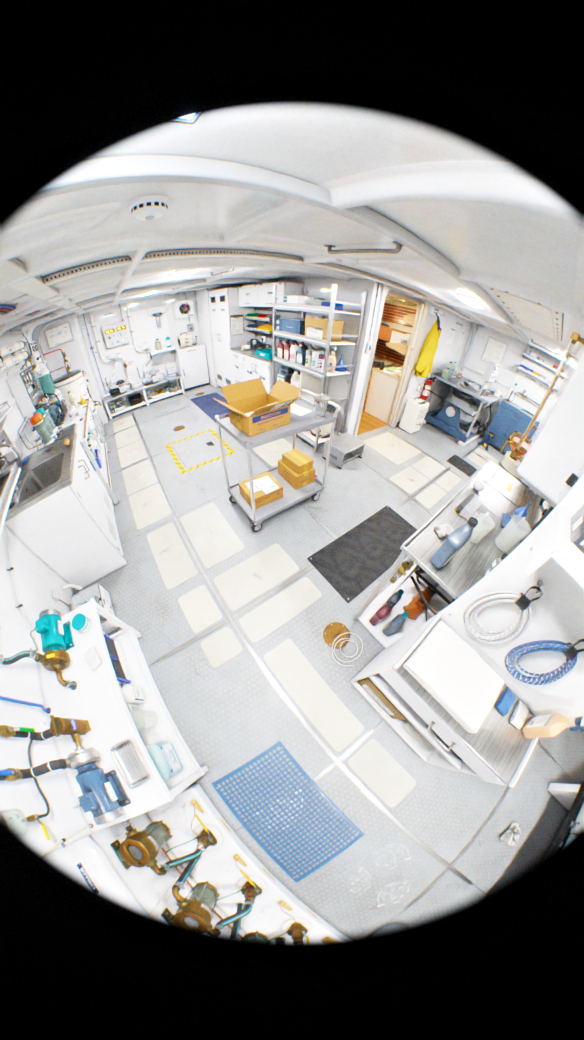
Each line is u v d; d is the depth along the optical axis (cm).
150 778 54.4
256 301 253.3
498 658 67.4
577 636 39.9
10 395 115.1
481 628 67.6
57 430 160.9
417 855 55.8
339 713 119.5
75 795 40.1
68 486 110.0
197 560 183.5
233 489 216.8
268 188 23.8
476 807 69.9
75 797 39.6
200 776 83.0
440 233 38.0
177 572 175.1
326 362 208.7
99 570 159.3
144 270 92.7
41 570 113.8
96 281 79.9
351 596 171.3
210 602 162.0
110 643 115.0
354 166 17.4
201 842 54.1
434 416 366.0
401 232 42.6
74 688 69.9
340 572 184.1
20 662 60.8
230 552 190.6
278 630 153.0
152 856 34.7
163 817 64.3
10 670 52.7
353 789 89.1
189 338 360.8
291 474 214.1
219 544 194.9
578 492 33.8
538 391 263.4
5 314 54.3
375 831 70.5
